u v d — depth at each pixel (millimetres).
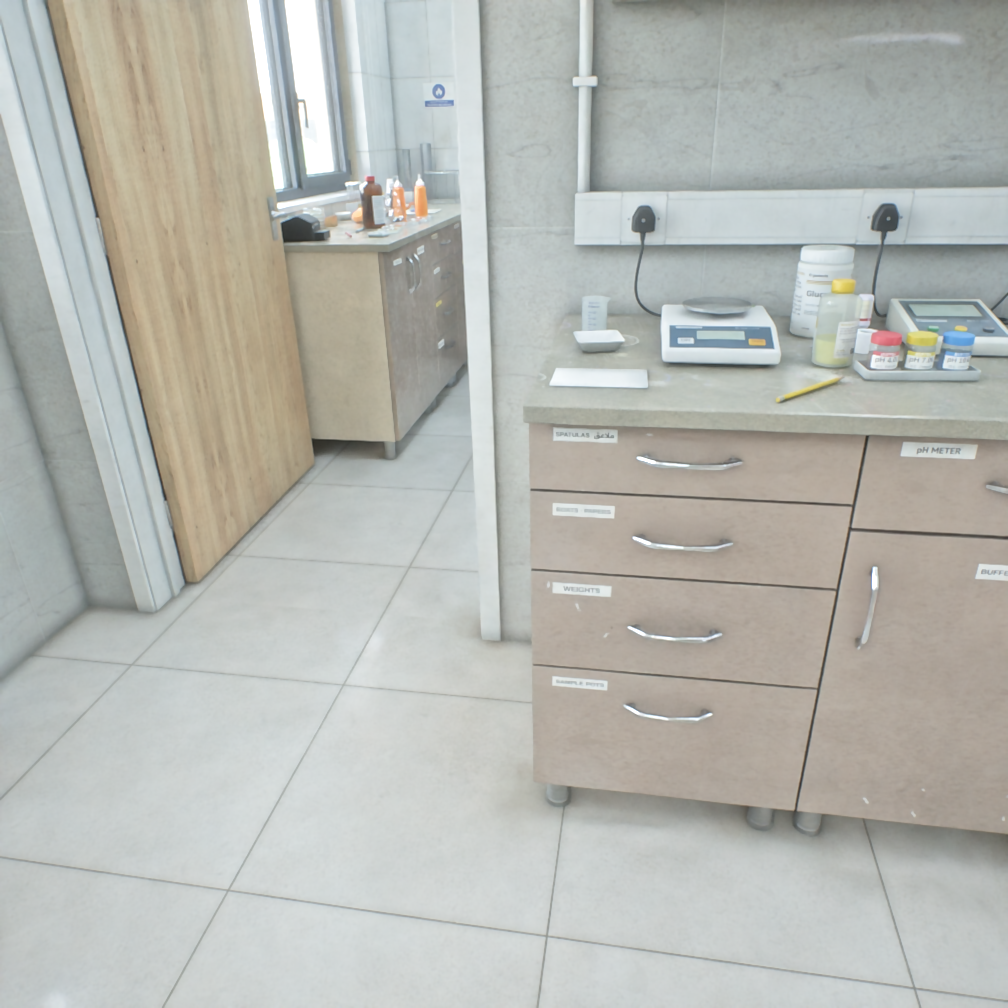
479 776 1667
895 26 1380
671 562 1251
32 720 1863
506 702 1883
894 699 1293
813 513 1174
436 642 2114
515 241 1654
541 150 1567
